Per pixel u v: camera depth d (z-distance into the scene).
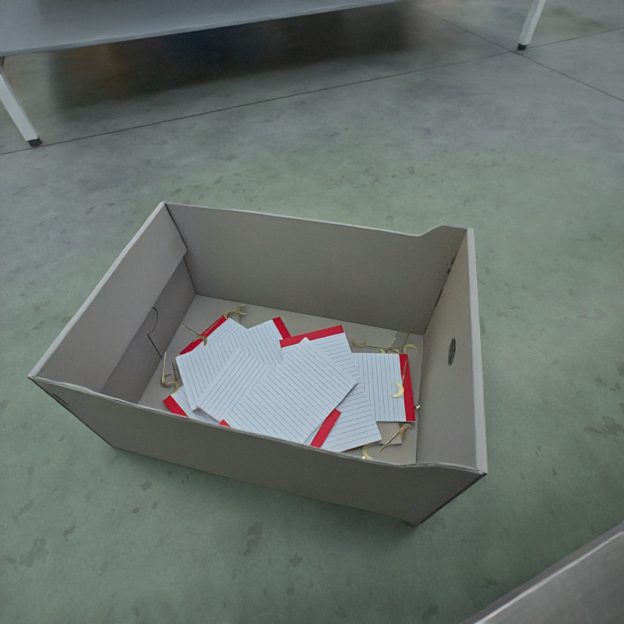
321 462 0.376
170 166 1.054
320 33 1.733
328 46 1.626
